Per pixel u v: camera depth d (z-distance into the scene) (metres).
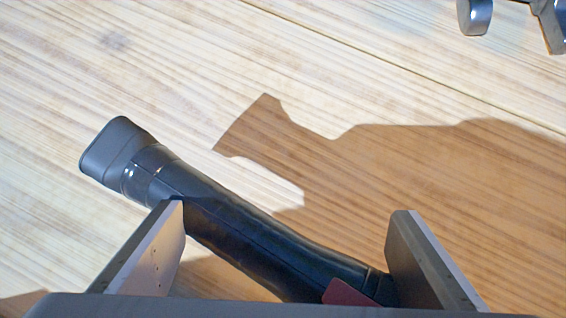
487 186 0.220
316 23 0.264
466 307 0.080
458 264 0.201
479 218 0.212
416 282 0.100
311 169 0.219
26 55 0.241
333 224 0.207
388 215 0.210
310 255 0.124
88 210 0.203
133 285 0.090
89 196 0.206
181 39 0.252
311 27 0.265
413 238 0.108
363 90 0.243
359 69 0.249
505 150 0.230
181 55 0.247
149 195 0.136
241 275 0.194
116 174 0.133
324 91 0.241
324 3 0.271
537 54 0.262
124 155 0.134
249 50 0.251
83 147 0.218
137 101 0.232
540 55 0.262
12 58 0.240
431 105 0.241
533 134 0.236
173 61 0.245
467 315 0.063
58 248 0.195
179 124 0.227
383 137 0.230
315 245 0.129
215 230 0.127
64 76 0.236
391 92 0.243
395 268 0.118
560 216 0.215
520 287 0.198
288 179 0.216
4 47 0.243
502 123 0.238
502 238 0.208
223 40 0.254
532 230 0.211
